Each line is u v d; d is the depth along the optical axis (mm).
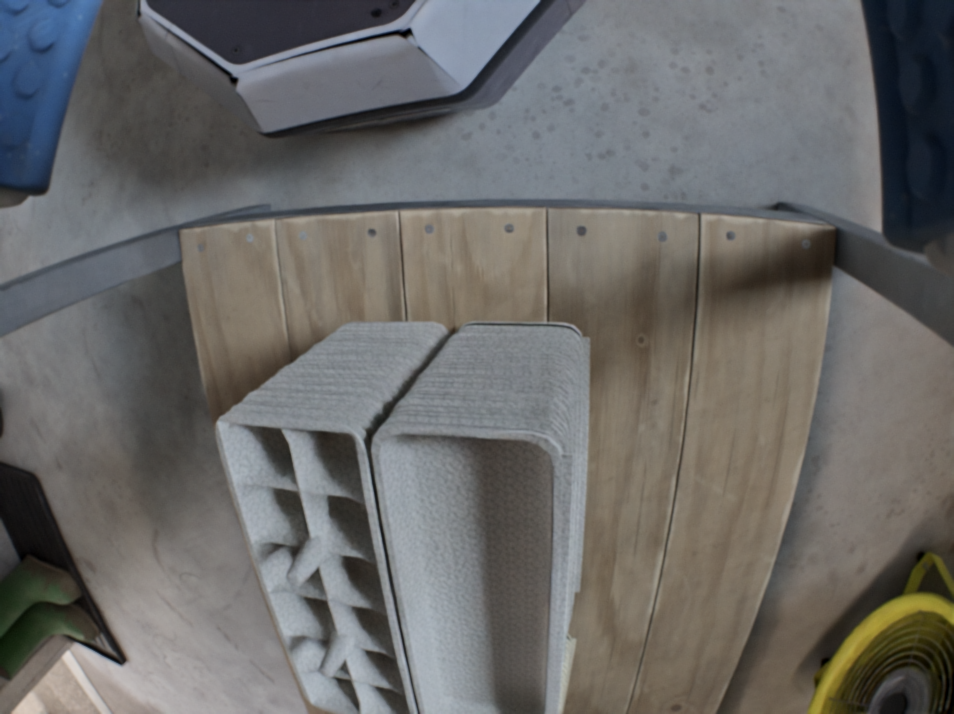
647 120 594
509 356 402
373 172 691
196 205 764
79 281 428
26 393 1040
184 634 1198
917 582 672
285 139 699
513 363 389
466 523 365
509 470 343
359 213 507
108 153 768
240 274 558
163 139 738
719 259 447
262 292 559
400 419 325
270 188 729
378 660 432
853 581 736
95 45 701
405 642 379
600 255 471
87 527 1149
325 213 534
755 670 842
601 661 638
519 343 426
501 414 318
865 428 652
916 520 673
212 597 1094
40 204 841
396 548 350
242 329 581
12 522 1287
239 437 360
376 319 540
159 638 1250
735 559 545
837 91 516
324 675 374
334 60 407
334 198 715
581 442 475
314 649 439
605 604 603
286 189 725
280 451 377
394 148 674
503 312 510
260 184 730
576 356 420
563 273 485
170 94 708
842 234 399
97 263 448
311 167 706
